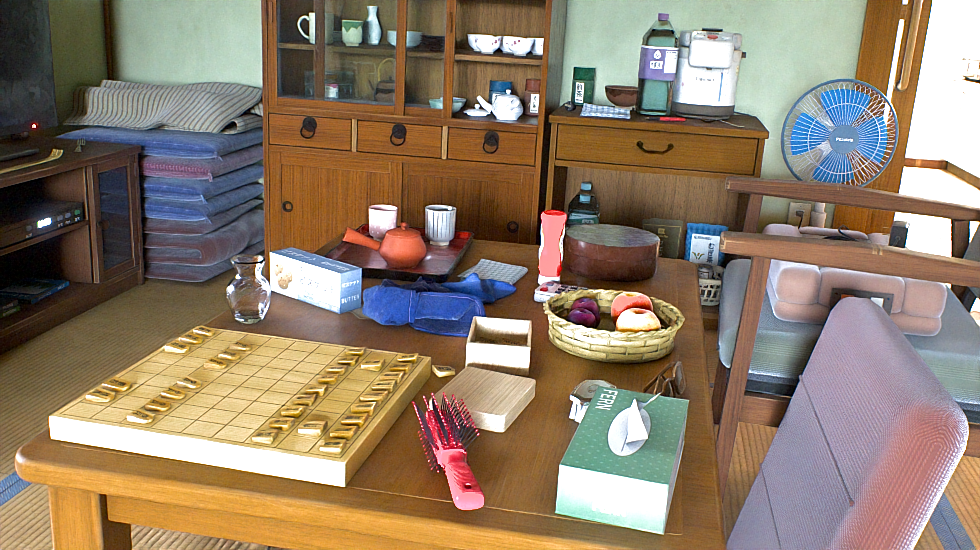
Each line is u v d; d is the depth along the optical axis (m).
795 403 1.513
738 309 1.843
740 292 1.955
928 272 1.559
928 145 6.958
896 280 1.711
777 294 1.766
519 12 3.373
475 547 1.036
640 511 1.038
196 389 1.269
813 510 1.262
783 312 1.758
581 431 1.140
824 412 1.356
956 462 1.085
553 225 1.884
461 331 1.633
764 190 2.203
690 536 1.038
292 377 1.326
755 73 3.308
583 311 1.609
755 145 2.908
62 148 2.984
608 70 3.399
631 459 1.075
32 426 2.173
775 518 1.412
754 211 2.226
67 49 3.485
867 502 1.119
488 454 1.201
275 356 1.399
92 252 2.965
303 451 1.113
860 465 1.152
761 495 1.525
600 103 3.435
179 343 1.409
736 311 1.833
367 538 1.118
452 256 2.105
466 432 1.259
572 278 2.008
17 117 2.853
